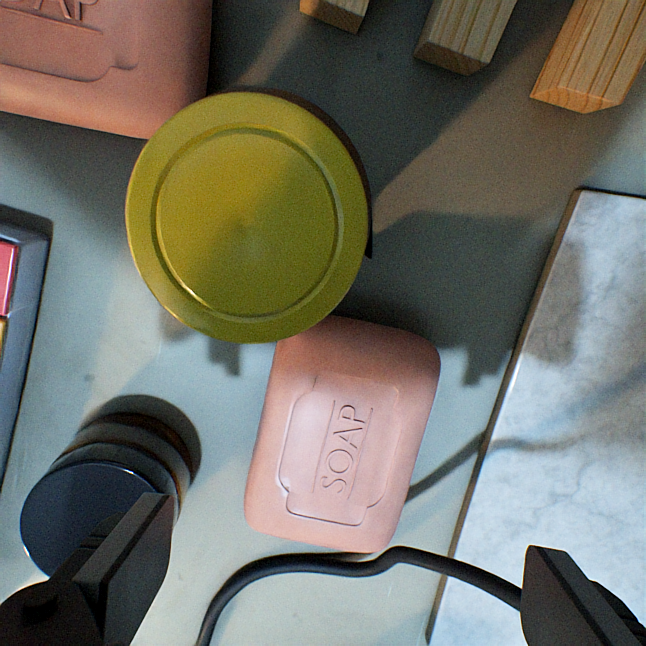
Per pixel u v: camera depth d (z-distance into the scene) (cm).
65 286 20.7
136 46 16.1
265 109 8.8
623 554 23.2
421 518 23.6
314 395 19.2
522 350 20.8
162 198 9.2
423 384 19.2
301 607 24.9
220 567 24.3
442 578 24.2
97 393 22.0
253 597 24.7
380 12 18.3
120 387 21.9
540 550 12.4
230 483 23.2
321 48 18.5
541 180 19.7
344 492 20.1
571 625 10.8
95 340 21.3
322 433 19.5
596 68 16.9
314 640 25.3
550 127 19.3
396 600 24.8
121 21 15.9
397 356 18.9
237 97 8.8
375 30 18.4
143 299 20.9
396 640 25.3
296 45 18.5
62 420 22.3
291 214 9.3
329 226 9.3
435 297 20.9
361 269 20.6
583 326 20.5
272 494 20.2
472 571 17.9
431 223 20.1
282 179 9.1
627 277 20.0
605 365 20.9
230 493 23.3
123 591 10.8
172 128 8.9
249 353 21.5
